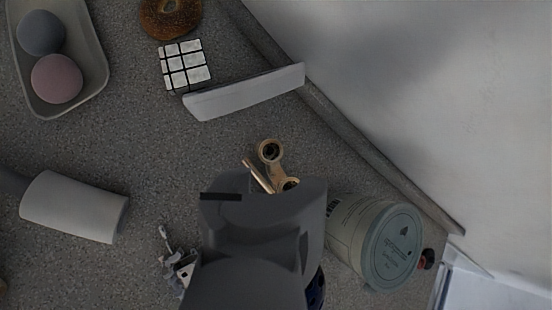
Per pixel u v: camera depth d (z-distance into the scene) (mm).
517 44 114
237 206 99
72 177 130
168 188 179
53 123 146
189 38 297
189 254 142
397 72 205
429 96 191
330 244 177
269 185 221
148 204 158
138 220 141
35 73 128
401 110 226
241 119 272
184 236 153
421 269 215
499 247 216
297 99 328
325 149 299
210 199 100
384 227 156
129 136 190
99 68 205
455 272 416
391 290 111
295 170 262
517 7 107
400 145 260
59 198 94
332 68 271
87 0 238
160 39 264
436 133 205
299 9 256
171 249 132
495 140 153
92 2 241
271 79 204
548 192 120
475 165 183
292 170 260
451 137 193
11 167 96
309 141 297
